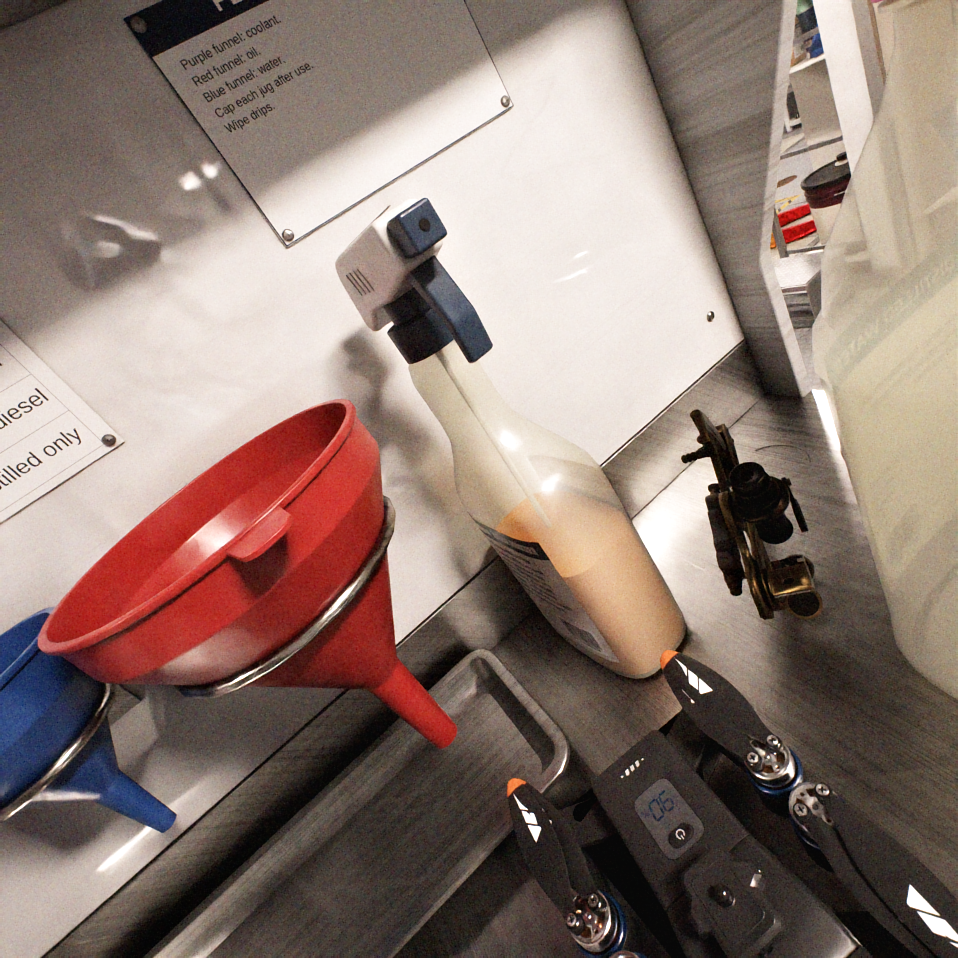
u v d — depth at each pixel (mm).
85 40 247
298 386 318
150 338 281
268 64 278
